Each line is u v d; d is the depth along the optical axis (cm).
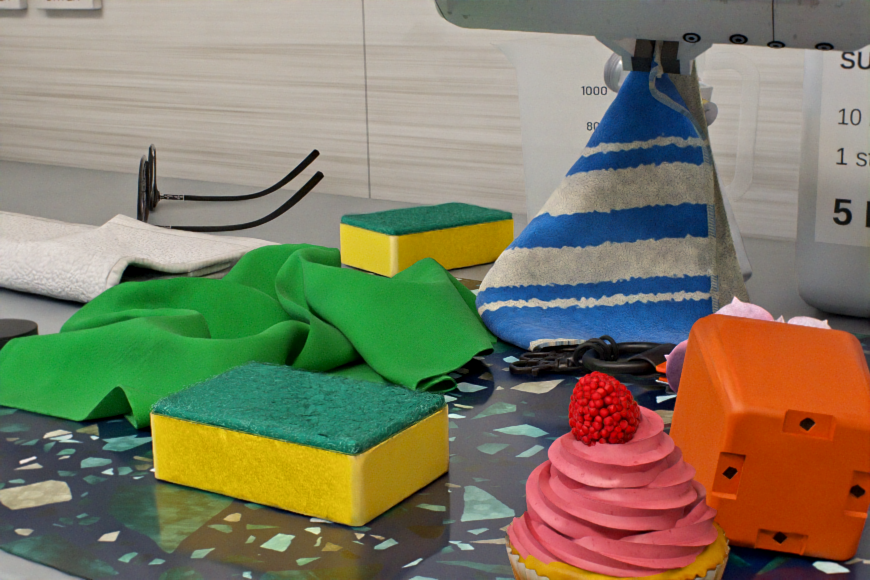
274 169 121.0
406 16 109.2
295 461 48.9
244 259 75.0
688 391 48.5
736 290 70.1
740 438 43.3
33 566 46.0
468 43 106.3
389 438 49.1
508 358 67.9
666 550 37.7
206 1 121.4
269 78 119.0
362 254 87.4
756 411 43.0
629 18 60.7
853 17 57.3
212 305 70.3
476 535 47.3
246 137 122.1
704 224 69.0
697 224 69.1
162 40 125.6
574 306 71.2
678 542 38.1
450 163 109.7
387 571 44.7
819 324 49.3
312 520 48.9
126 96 130.0
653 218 69.5
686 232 69.4
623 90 68.5
